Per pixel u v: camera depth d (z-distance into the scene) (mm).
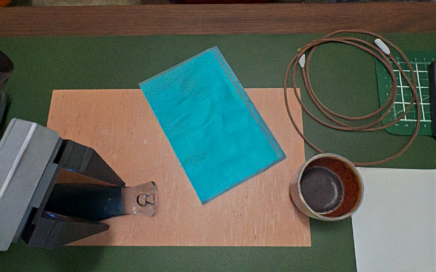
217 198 401
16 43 474
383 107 425
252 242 385
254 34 469
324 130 424
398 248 379
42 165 229
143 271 379
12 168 210
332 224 390
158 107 435
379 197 395
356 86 441
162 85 445
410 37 461
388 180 401
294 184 359
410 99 431
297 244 383
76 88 450
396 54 451
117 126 431
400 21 470
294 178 366
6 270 383
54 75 457
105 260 384
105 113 437
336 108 433
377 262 375
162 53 463
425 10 475
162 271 379
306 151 416
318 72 449
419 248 378
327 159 369
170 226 392
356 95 437
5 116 440
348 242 383
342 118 426
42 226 270
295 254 381
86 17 485
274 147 416
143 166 414
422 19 471
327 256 379
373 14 475
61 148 289
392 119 424
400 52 448
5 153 215
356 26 470
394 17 473
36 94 449
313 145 415
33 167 223
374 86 441
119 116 435
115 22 481
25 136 216
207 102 436
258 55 459
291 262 378
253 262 379
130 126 431
